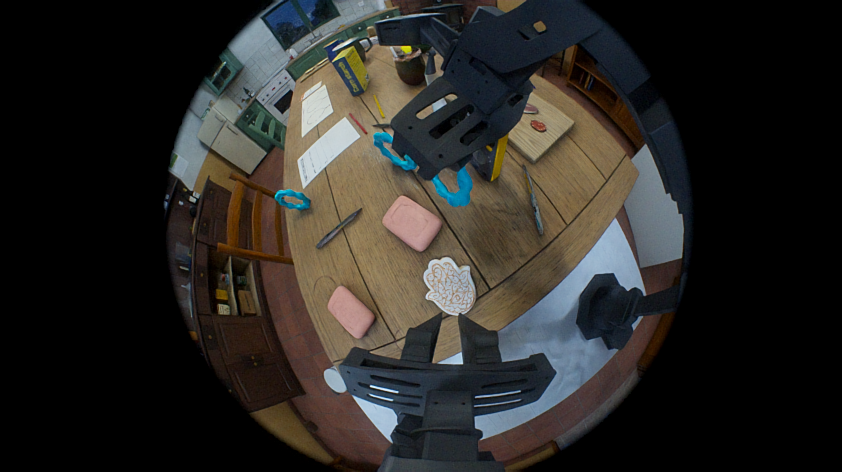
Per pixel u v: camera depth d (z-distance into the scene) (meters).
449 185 0.338
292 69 1.306
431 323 0.158
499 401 0.076
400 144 0.107
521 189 0.307
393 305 0.291
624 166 0.261
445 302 0.268
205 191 0.824
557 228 0.272
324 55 1.423
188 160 0.674
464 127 0.109
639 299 0.172
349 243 0.344
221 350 0.398
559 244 0.263
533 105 0.342
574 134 0.317
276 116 1.692
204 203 0.784
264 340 0.896
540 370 0.075
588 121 0.319
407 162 0.326
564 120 0.314
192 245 0.553
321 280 0.332
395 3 1.380
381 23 0.081
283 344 1.050
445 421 0.054
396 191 0.357
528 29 0.053
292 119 0.626
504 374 0.075
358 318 0.267
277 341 1.034
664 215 0.416
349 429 0.690
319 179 0.420
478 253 0.291
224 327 0.561
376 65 0.600
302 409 0.776
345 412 0.770
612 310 0.262
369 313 0.274
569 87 1.295
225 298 0.838
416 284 0.296
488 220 0.304
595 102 1.064
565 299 0.381
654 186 0.482
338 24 1.360
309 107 0.606
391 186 0.363
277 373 0.765
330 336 0.290
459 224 0.312
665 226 0.410
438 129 0.131
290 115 0.658
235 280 1.166
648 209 0.573
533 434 0.458
